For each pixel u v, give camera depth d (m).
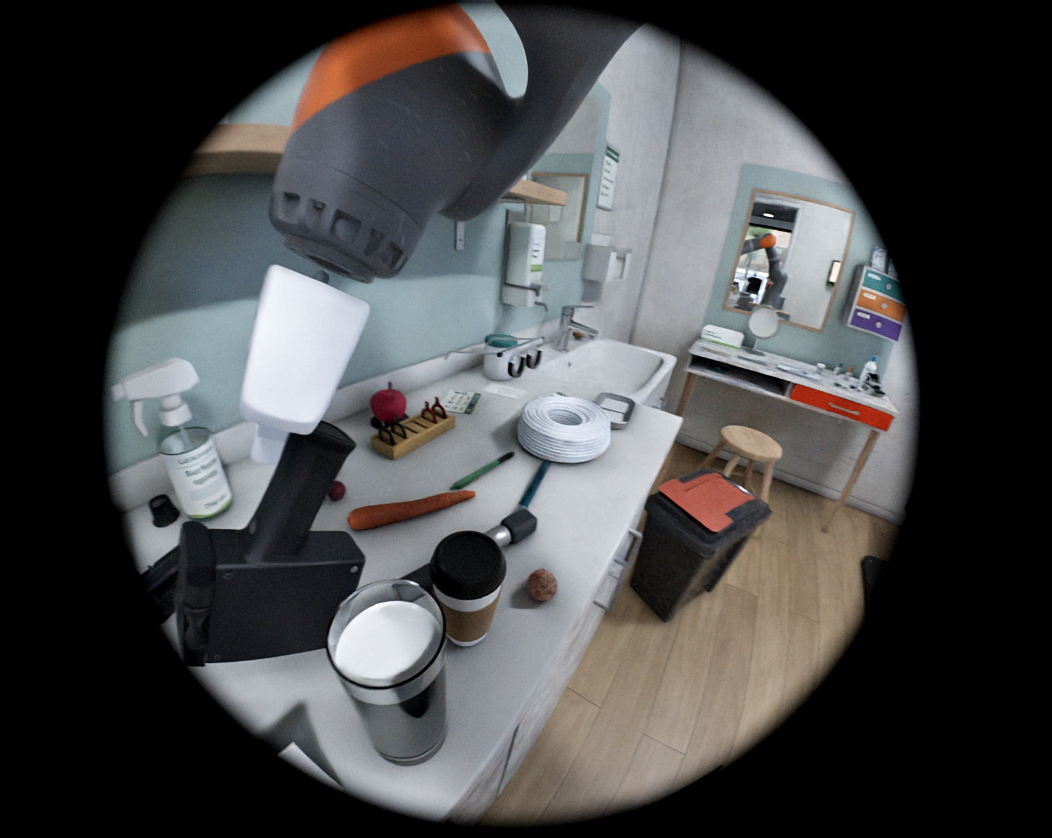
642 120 1.465
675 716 0.960
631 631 1.220
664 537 1.169
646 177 1.726
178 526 0.402
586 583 0.404
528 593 0.387
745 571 1.483
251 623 0.231
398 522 0.462
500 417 0.742
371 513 0.437
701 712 0.967
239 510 0.445
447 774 0.232
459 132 0.206
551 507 0.514
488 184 0.240
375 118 0.180
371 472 0.547
